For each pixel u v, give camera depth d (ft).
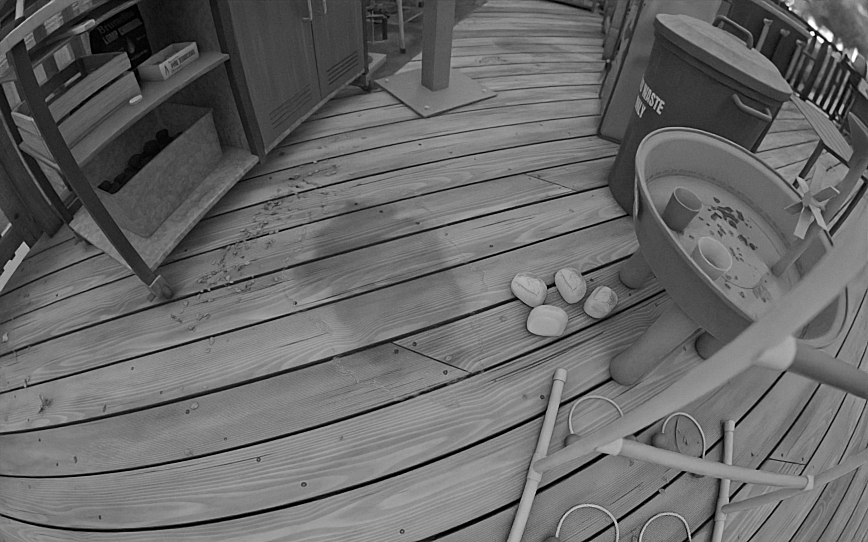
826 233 1.931
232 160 3.785
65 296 3.070
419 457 2.502
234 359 2.873
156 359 2.789
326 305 3.256
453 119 5.217
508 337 3.138
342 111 5.280
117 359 2.731
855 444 2.100
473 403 2.773
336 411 2.682
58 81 2.222
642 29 3.819
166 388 2.641
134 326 2.958
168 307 3.123
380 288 3.426
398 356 2.997
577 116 5.561
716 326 1.749
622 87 4.557
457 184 4.321
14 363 2.436
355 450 2.508
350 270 3.501
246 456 2.397
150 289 2.917
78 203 3.257
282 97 3.820
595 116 5.622
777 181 2.321
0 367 2.342
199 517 2.052
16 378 2.341
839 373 0.631
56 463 1.975
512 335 3.151
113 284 3.227
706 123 2.817
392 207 4.039
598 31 9.040
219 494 2.189
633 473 2.401
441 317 3.235
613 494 2.310
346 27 4.379
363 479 2.380
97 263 3.380
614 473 2.412
